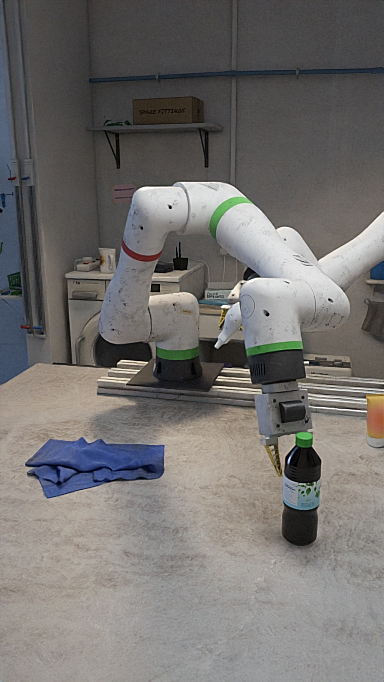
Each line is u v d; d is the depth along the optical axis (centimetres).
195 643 77.8
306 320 103.2
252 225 123.2
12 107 254.0
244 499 113.0
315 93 287.7
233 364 334.3
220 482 119.5
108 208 329.8
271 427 97.4
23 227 268.0
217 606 84.6
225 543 99.3
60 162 281.8
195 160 310.8
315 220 304.1
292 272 111.3
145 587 88.6
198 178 313.0
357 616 82.5
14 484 119.2
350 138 289.4
